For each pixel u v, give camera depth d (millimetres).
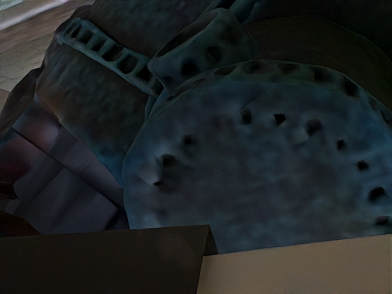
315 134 78
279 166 80
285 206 81
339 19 96
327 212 81
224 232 84
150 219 86
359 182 79
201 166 82
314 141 78
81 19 127
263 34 92
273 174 80
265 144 79
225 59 85
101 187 160
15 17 396
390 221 80
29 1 395
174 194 84
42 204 153
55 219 156
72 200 157
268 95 77
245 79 78
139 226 87
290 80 77
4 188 129
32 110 145
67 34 128
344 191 80
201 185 83
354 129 77
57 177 153
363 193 79
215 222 84
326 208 81
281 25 93
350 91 79
